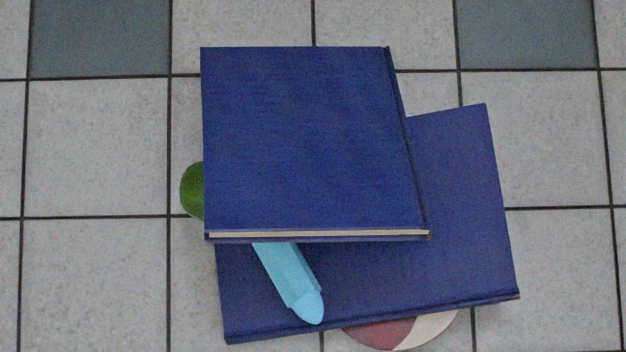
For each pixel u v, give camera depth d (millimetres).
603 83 891
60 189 864
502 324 843
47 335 836
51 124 877
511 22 902
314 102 829
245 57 865
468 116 836
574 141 879
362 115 820
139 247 853
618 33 902
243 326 825
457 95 886
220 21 899
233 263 838
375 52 879
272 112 818
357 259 824
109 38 895
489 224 815
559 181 871
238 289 832
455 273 811
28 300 842
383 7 904
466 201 822
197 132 876
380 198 756
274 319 823
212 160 776
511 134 879
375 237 741
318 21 900
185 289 846
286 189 758
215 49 871
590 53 897
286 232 736
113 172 868
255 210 741
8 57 890
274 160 779
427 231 745
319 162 780
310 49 877
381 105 830
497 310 846
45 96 882
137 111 880
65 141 873
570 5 907
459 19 902
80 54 891
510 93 888
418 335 823
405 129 812
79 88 884
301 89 839
